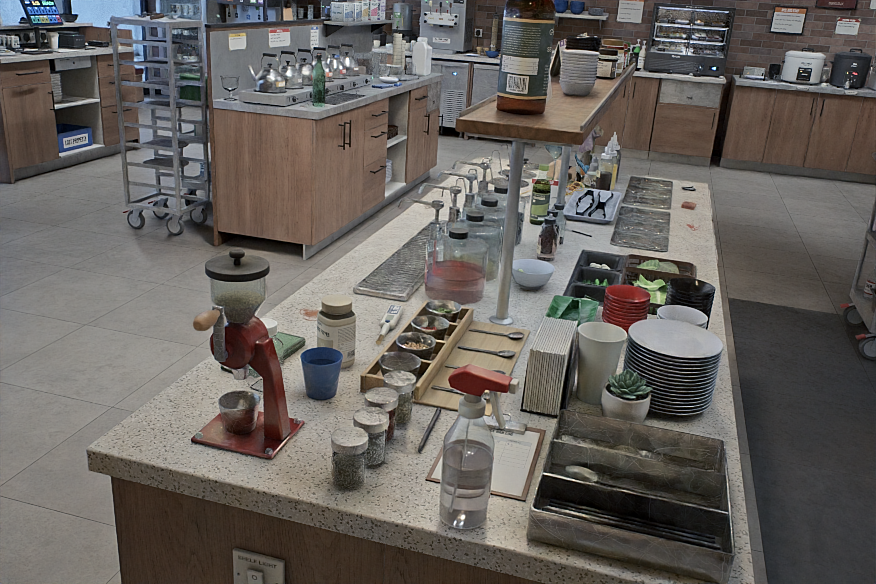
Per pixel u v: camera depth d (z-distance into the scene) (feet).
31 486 8.516
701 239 8.383
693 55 26.771
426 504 3.816
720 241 18.962
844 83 25.849
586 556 3.535
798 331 13.976
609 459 4.093
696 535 3.695
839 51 27.278
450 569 3.687
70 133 21.776
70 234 16.421
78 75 22.344
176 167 16.107
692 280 5.773
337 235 17.284
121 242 16.152
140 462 3.999
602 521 3.583
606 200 9.382
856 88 26.044
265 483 3.892
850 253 18.706
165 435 4.234
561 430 4.478
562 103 6.587
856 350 13.351
